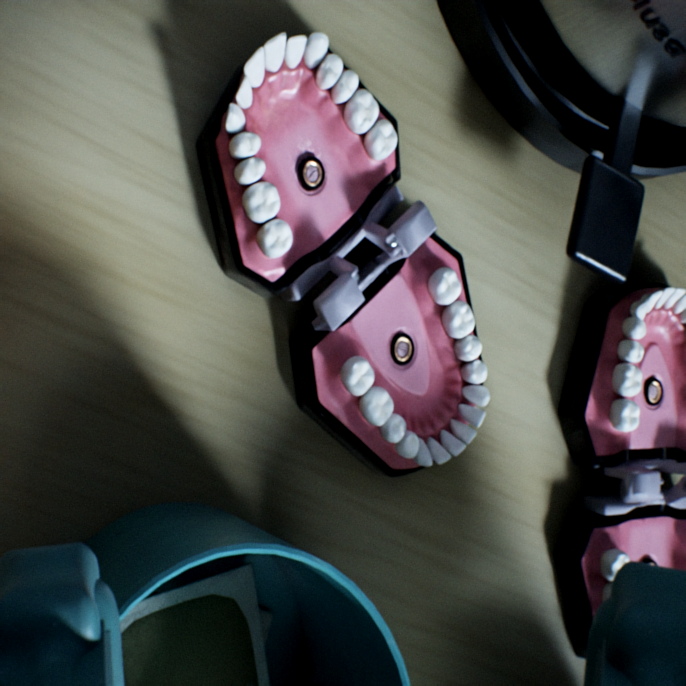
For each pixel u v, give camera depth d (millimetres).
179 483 307
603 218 322
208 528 258
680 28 284
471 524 350
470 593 351
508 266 355
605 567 349
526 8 322
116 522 293
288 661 318
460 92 346
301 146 309
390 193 319
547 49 326
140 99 300
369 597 334
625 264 326
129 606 225
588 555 355
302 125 309
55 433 291
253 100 297
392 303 321
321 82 302
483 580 353
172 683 292
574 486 368
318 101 308
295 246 307
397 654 254
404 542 339
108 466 298
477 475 351
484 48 332
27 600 130
